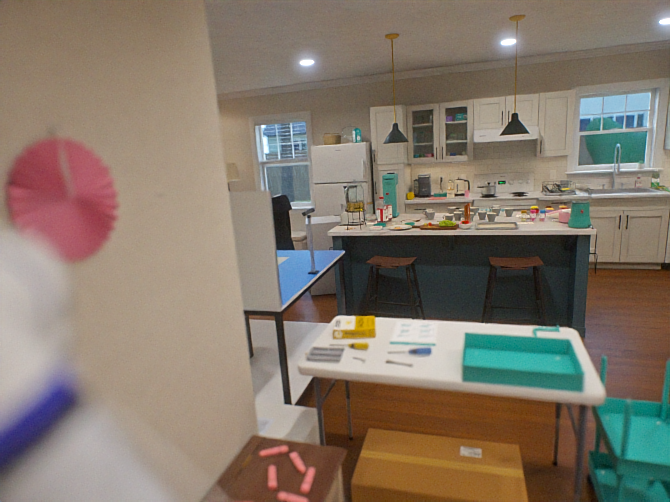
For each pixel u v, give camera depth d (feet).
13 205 3.153
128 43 4.206
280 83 20.703
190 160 5.110
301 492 5.272
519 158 19.314
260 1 9.247
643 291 15.023
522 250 12.735
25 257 1.314
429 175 19.439
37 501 1.021
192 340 5.176
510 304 13.216
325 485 5.355
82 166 3.685
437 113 18.960
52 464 1.047
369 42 13.658
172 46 4.799
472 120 18.607
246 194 7.404
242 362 6.259
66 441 1.083
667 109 17.277
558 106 17.548
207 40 5.402
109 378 4.028
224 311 5.811
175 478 4.910
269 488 5.345
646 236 16.848
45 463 1.037
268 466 5.747
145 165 4.432
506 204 18.006
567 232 11.384
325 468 5.639
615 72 17.516
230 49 13.294
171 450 4.842
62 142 3.527
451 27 12.526
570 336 6.751
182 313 4.999
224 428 5.837
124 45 4.160
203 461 5.402
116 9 4.066
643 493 6.442
